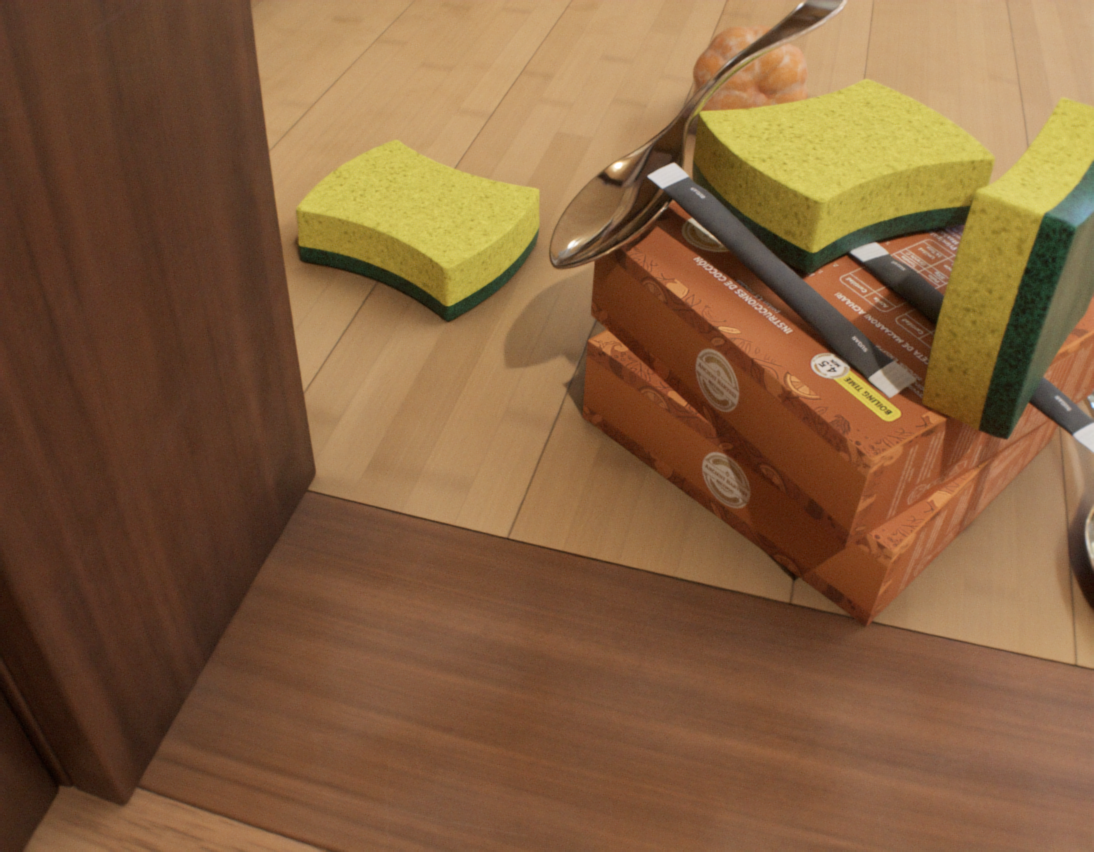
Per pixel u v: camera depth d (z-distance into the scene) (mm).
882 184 361
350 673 332
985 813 305
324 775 306
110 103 226
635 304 376
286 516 370
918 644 349
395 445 403
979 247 279
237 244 297
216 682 326
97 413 247
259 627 342
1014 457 385
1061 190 289
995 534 384
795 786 311
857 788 311
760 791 309
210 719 317
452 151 556
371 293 468
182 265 271
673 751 318
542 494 389
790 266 369
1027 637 352
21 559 228
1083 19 743
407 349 442
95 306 237
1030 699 334
